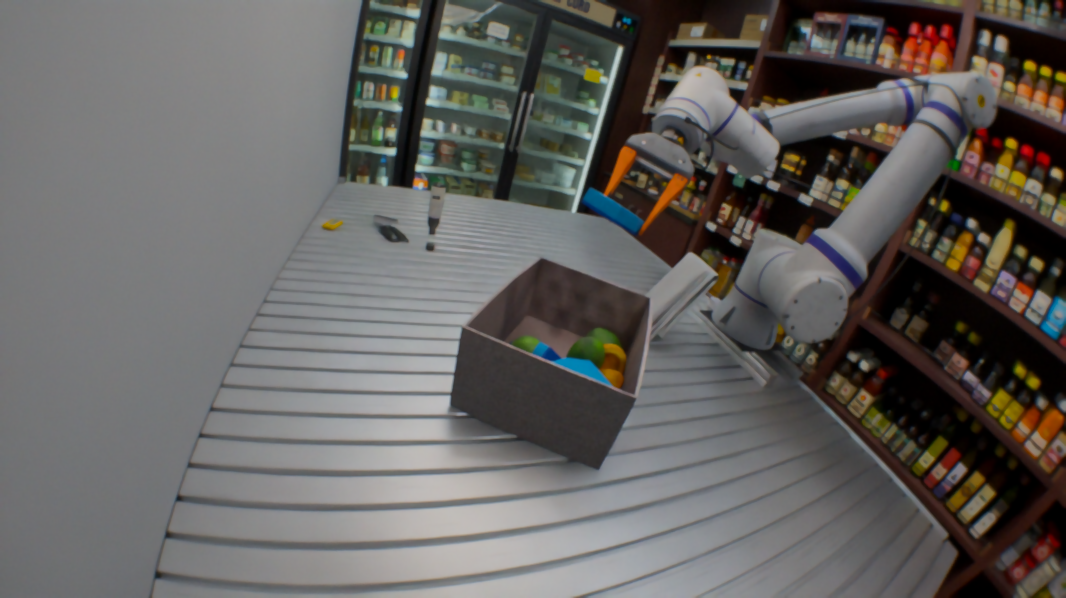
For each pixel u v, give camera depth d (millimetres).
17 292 109
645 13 2160
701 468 584
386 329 705
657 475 568
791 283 709
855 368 1225
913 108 592
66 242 155
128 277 243
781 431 718
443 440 521
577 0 1969
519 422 549
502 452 529
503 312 688
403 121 2084
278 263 752
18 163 95
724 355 971
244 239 541
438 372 645
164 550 250
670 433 647
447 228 1256
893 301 1214
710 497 531
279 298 689
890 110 622
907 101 590
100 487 179
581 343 664
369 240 1029
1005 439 610
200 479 338
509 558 390
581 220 1783
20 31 62
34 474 108
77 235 167
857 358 1175
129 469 227
